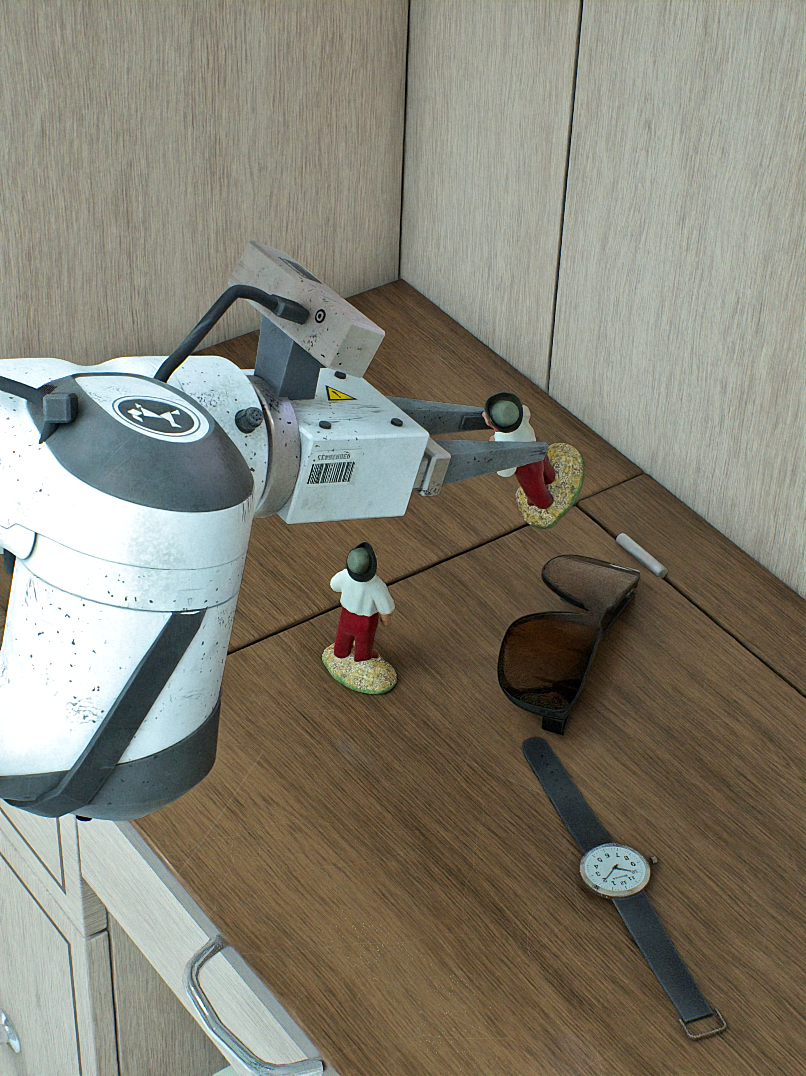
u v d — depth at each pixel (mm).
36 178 1498
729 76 1355
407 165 1688
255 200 1622
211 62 1531
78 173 1516
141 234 1577
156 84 1514
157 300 1618
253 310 1679
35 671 952
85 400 946
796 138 1325
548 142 1530
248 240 1638
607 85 1455
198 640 953
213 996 1315
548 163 1539
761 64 1327
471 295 1678
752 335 1422
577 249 1546
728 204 1397
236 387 1059
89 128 1501
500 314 1654
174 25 1497
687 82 1389
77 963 1517
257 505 1067
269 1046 1267
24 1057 1718
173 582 932
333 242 1689
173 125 1541
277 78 1573
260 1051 1282
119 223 1560
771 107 1333
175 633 942
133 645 938
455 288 1693
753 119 1350
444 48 1594
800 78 1304
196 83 1533
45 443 944
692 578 1479
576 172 1516
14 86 1449
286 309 1047
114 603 930
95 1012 1535
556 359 1614
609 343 1553
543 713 1349
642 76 1423
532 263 1597
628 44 1423
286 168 1622
